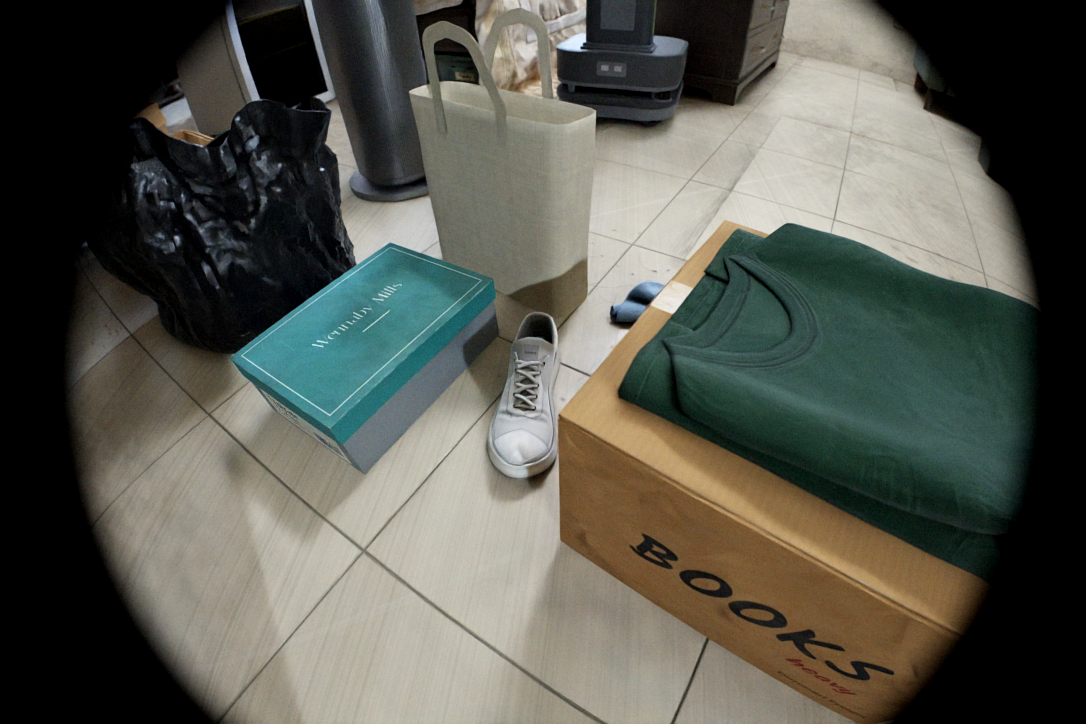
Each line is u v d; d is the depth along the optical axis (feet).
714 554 1.022
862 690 1.033
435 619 1.529
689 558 1.114
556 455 1.991
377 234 3.368
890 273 1.218
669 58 4.219
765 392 0.944
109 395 2.282
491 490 1.880
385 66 3.054
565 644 1.468
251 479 1.919
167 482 1.897
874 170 4.204
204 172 1.805
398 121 3.395
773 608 1.019
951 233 3.362
